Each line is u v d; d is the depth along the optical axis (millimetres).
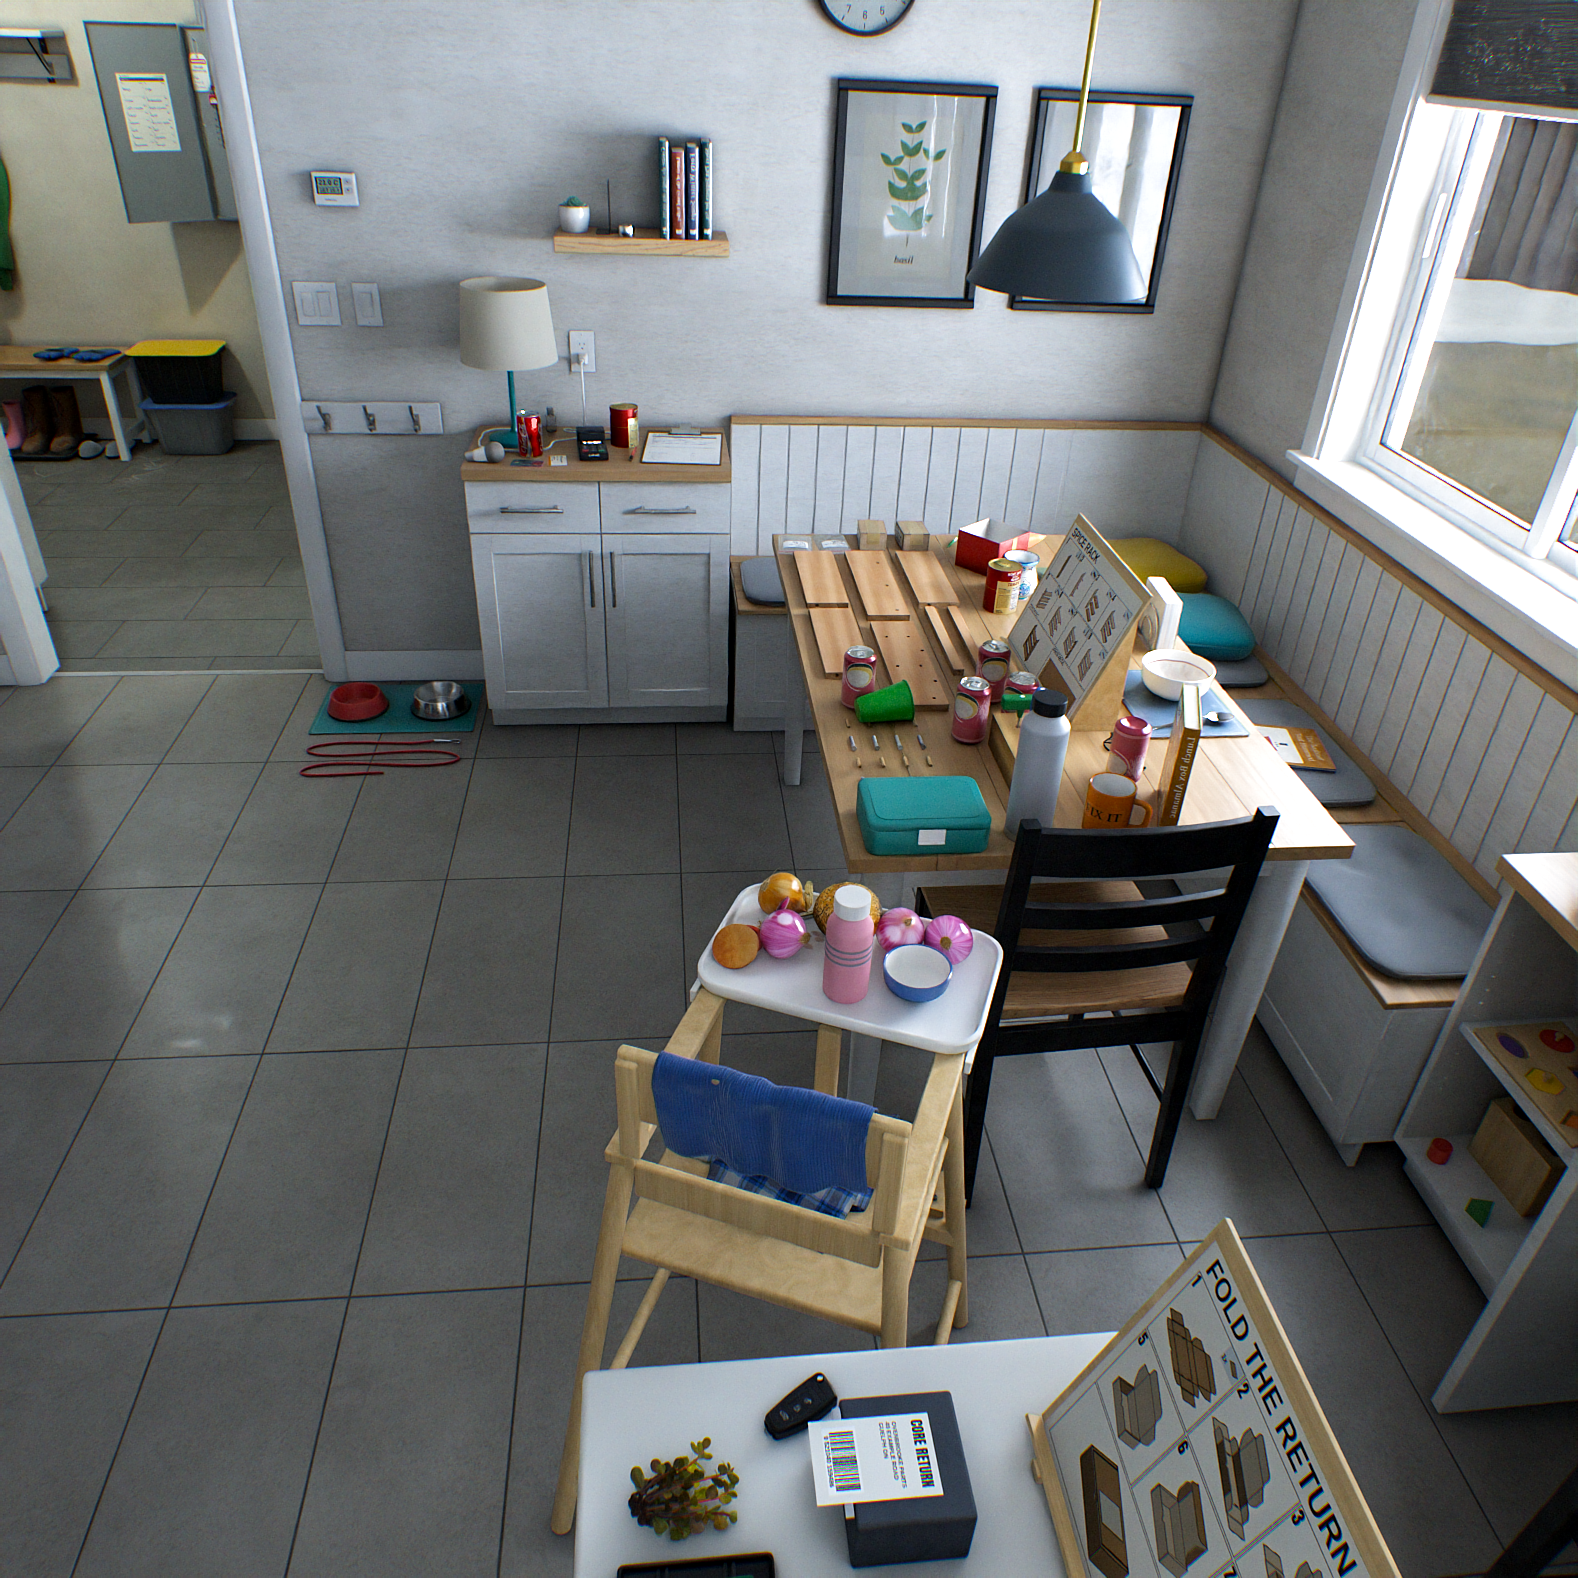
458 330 3453
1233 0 3205
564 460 3345
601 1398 1202
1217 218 3505
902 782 2073
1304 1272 2218
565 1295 2114
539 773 3564
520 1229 2225
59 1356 1972
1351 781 2780
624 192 3305
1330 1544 853
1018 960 1998
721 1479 1110
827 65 3190
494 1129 2422
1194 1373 1022
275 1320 2047
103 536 4975
